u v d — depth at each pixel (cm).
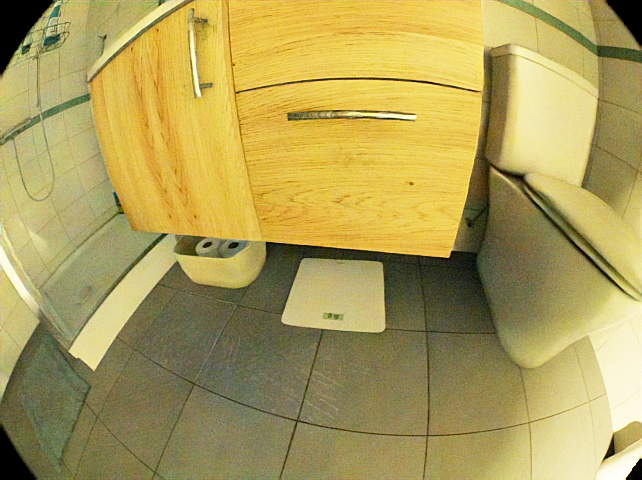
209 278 75.9
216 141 35.3
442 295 71.1
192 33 19.5
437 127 27.5
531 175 38.1
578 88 24.9
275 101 29.7
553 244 29.6
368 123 29.6
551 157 41.7
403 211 37.0
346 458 35.7
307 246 96.6
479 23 15.6
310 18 20.7
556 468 17.0
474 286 72.7
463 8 14.8
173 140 36.1
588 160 45.9
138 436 32.4
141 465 25.8
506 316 51.6
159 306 70.8
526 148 43.6
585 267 21.7
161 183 43.3
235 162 37.4
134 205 50.0
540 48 31.3
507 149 46.4
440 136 28.2
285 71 26.5
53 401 25.4
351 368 54.1
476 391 43.8
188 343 59.3
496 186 53.7
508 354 48.8
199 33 22.3
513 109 39.1
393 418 42.4
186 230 50.9
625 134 21.1
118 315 59.8
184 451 33.2
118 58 23.2
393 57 22.8
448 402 43.2
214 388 48.7
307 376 52.7
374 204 37.4
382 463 33.9
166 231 53.0
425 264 84.0
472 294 69.9
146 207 49.3
